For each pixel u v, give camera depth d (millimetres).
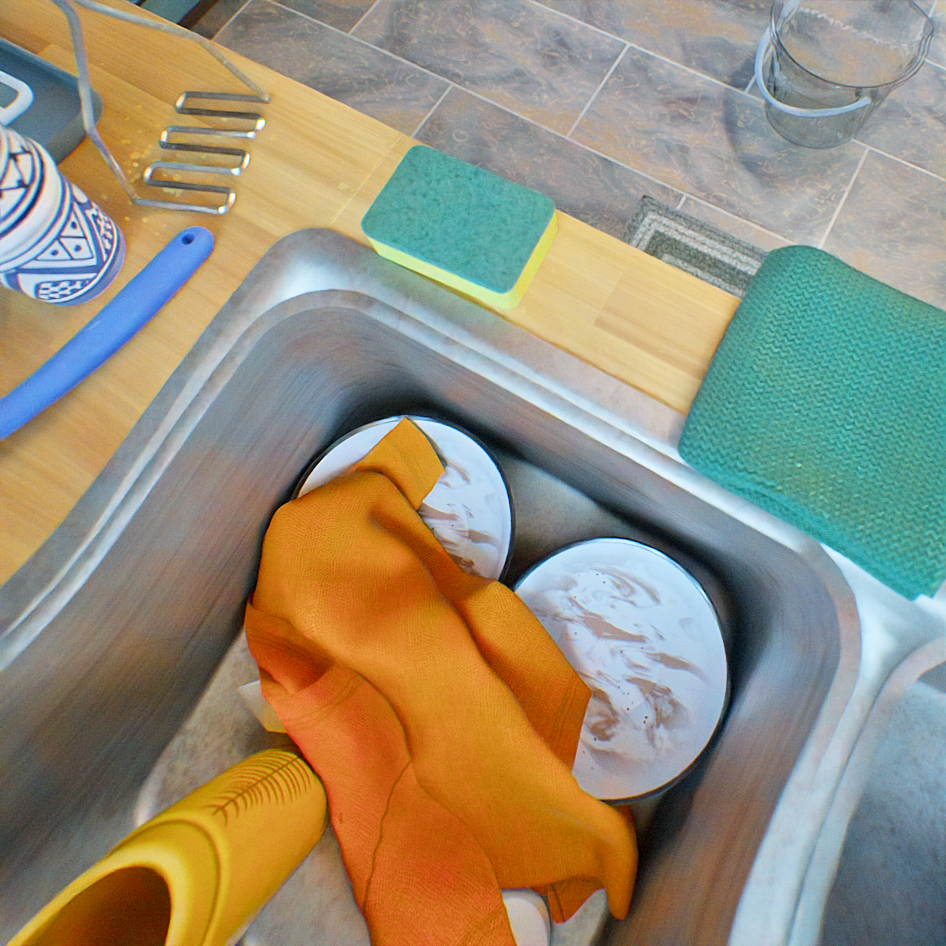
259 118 437
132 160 432
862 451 340
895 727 476
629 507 486
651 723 467
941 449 332
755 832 305
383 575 480
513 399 384
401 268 401
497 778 419
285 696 445
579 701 466
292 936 433
